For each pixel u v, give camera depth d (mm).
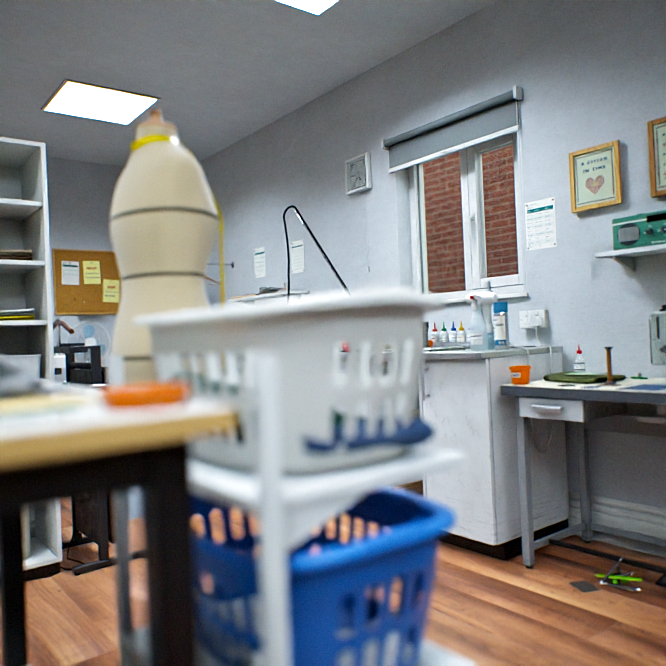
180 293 1528
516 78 3207
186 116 4796
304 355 915
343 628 1226
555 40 3027
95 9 3207
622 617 2149
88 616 2340
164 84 4181
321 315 915
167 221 1500
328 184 4460
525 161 3180
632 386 2345
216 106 4616
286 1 3190
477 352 2676
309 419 935
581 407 2368
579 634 2044
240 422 1033
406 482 3411
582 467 2892
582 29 2917
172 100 4465
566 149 2999
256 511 827
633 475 2792
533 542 2625
